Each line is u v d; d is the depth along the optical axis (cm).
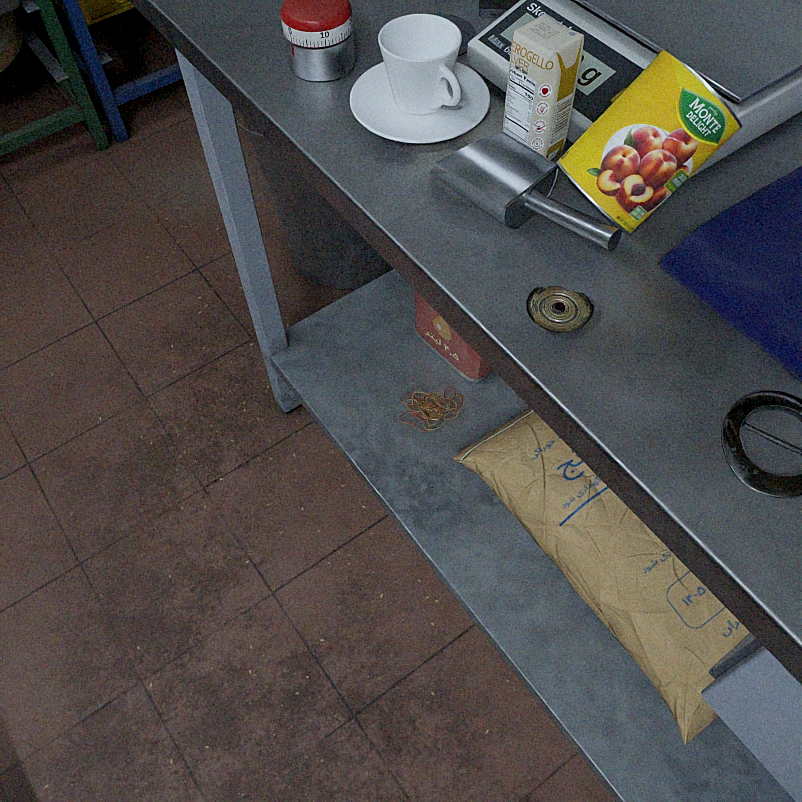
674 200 59.3
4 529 138.0
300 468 144.0
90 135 198.6
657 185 51.6
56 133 199.4
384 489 119.2
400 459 122.1
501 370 53.6
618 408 49.0
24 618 129.0
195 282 169.9
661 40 60.4
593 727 99.8
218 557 134.6
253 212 107.5
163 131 198.9
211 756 116.9
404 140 61.5
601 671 103.7
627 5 63.2
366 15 74.1
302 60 66.4
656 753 97.9
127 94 188.4
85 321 164.3
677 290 54.3
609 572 100.1
